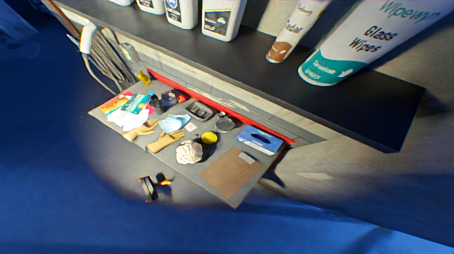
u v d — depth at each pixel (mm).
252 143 814
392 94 318
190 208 1474
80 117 1920
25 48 2501
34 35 2658
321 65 285
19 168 1627
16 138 1782
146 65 1015
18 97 2050
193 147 743
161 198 1511
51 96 2064
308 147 752
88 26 706
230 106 873
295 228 1409
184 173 795
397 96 316
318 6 236
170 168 1645
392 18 188
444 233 455
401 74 332
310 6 238
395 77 342
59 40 2604
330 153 569
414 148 338
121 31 414
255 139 818
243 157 829
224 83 714
